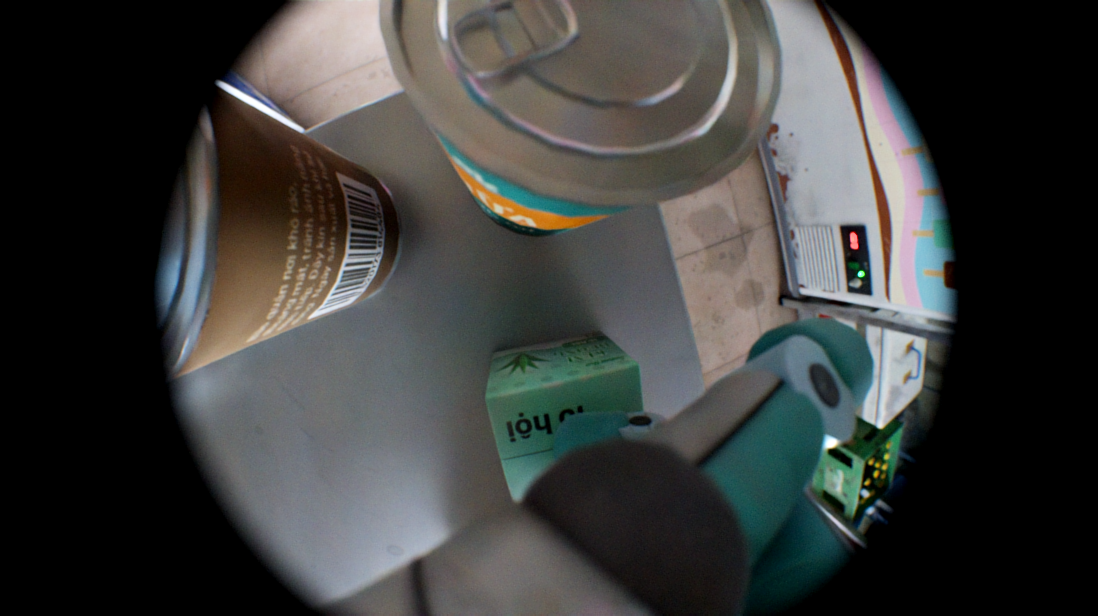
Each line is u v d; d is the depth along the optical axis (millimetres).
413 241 145
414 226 144
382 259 126
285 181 59
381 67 753
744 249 1022
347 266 96
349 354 148
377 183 129
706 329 1042
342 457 154
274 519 152
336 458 154
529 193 51
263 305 59
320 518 157
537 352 148
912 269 552
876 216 611
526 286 157
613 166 50
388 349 151
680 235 974
